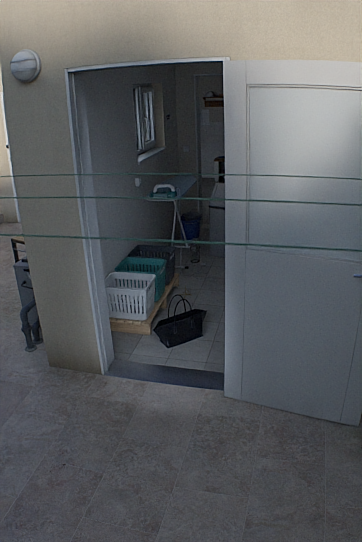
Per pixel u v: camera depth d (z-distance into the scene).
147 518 2.037
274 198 2.230
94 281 2.897
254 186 2.252
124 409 2.814
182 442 2.527
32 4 2.182
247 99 2.076
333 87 1.878
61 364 3.232
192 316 3.483
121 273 3.814
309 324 2.406
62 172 2.581
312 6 1.877
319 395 2.557
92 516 2.047
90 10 2.136
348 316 2.284
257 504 2.086
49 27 2.224
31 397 2.935
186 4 2.019
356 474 2.198
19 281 3.603
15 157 2.616
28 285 3.595
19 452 2.454
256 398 2.773
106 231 3.702
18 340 3.624
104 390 3.000
